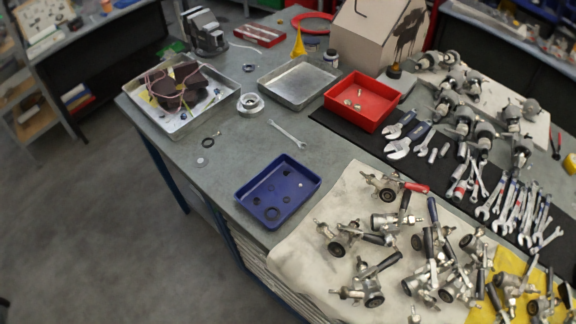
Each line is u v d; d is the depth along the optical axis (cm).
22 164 200.1
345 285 59.9
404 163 81.3
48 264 145.7
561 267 56.5
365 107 95.9
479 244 58.1
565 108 168.8
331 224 69.8
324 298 58.2
